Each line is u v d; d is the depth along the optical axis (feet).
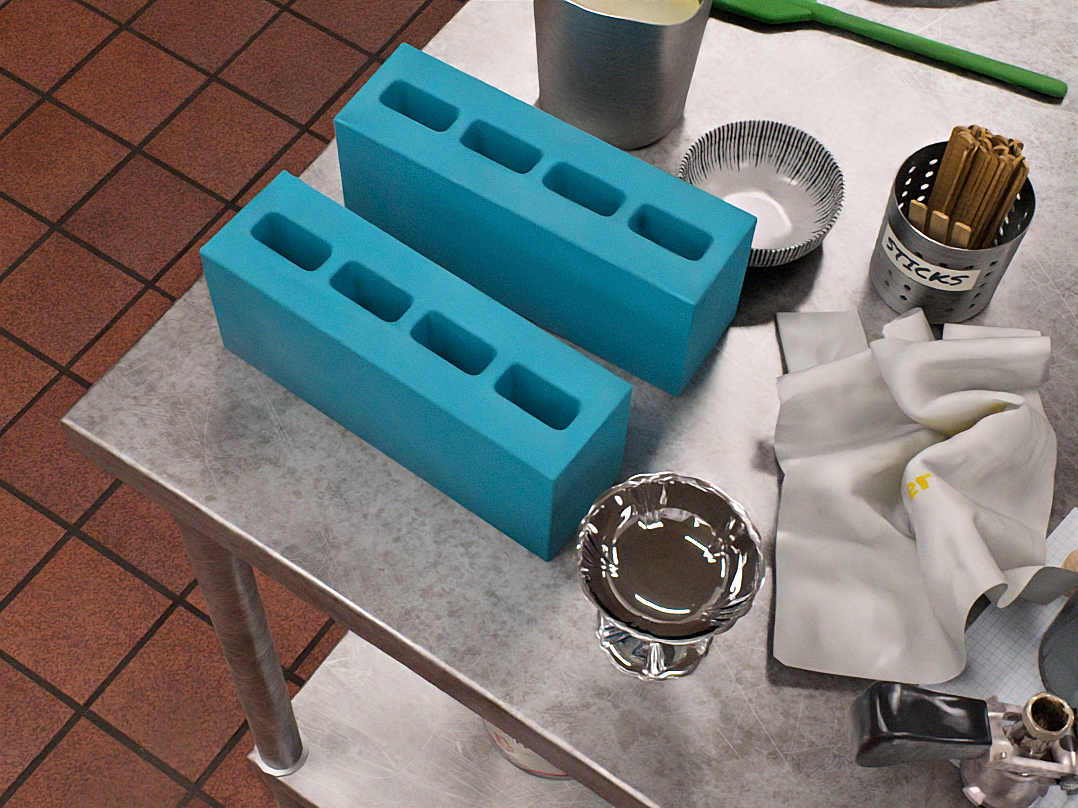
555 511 3.029
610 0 3.624
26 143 7.458
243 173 7.395
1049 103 3.808
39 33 7.787
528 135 3.302
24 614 6.312
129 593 6.359
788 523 3.204
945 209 3.411
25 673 6.203
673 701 3.066
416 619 3.141
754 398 3.400
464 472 3.129
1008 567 3.149
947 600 2.951
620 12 3.607
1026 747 2.782
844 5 3.955
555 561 3.207
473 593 3.170
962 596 2.908
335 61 7.736
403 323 3.071
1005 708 2.806
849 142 3.745
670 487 2.964
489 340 3.054
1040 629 3.151
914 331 3.248
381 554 3.209
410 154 3.273
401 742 5.259
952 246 3.293
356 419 3.274
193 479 3.287
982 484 3.147
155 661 6.222
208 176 7.383
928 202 3.489
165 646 6.253
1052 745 2.779
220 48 7.763
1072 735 2.853
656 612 2.919
